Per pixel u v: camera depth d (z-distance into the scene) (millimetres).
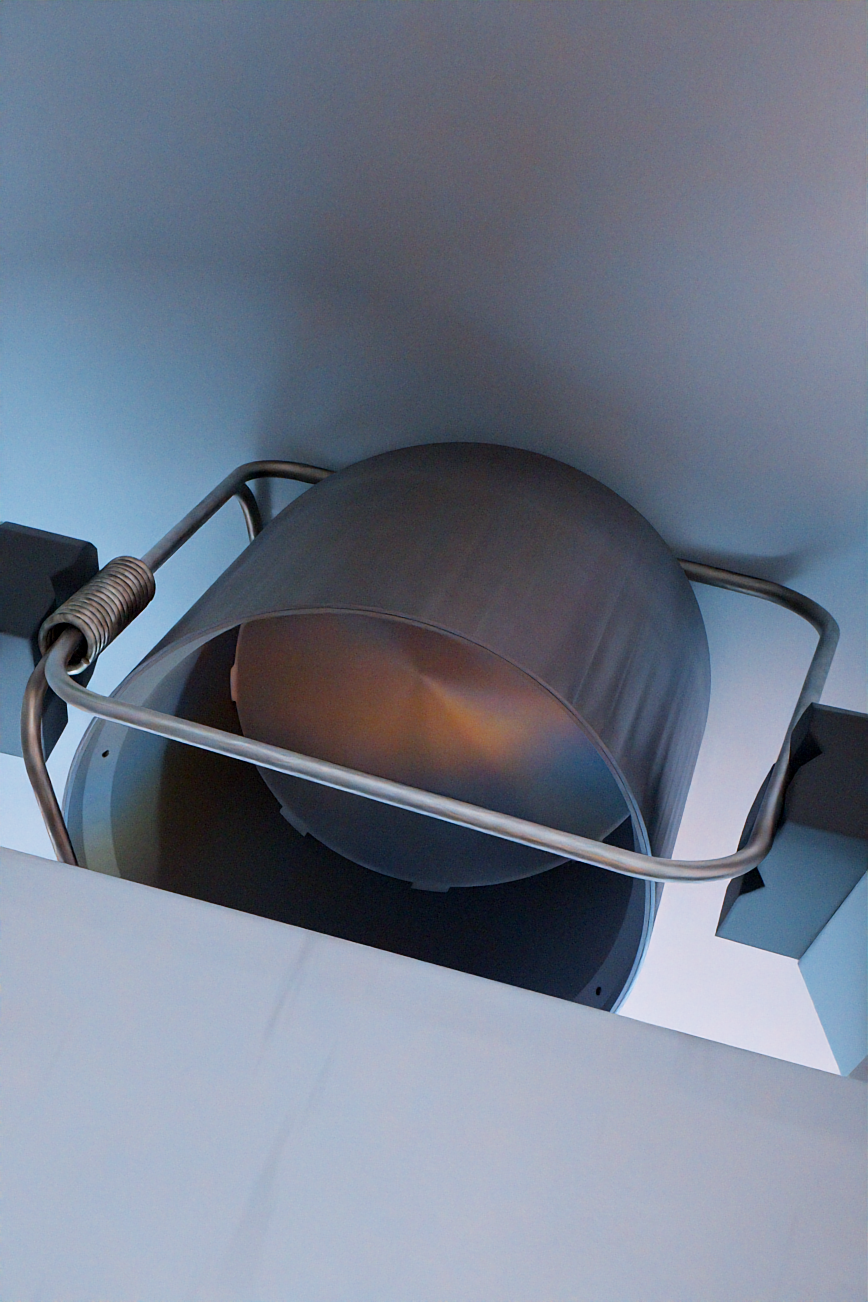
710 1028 197
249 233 150
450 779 183
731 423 145
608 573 137
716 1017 195
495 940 179
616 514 146
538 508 140
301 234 149
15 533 138
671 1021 198
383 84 137
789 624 156
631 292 141
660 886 132
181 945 104
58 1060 100
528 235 141
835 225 131
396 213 144
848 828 117
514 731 175
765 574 154
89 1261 94
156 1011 102
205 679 173
